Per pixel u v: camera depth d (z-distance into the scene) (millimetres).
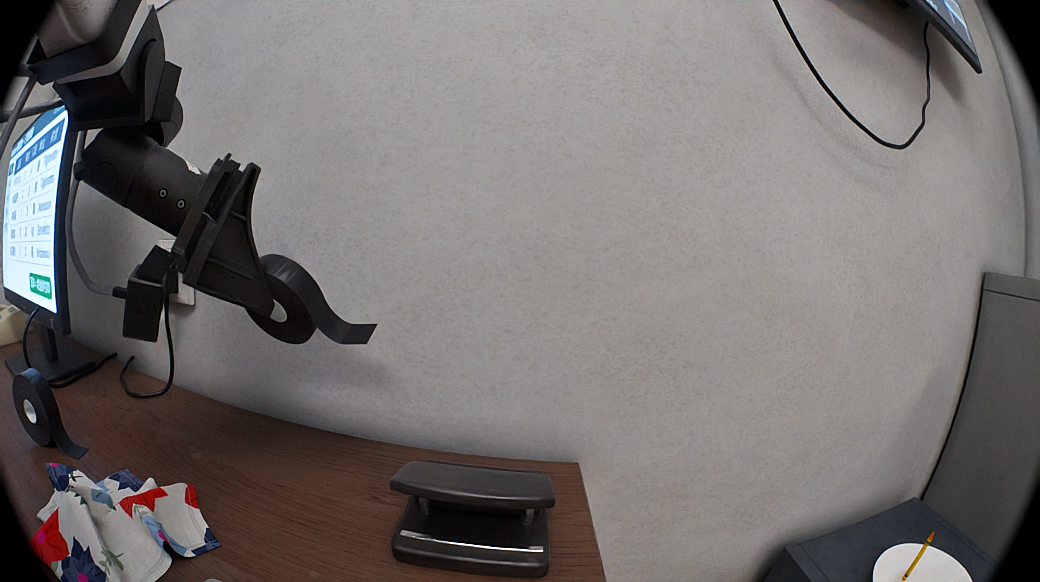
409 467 243
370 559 213
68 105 88
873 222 353
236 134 352
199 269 198
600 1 329
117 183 149
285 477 282
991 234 339
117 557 99
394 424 394
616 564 420
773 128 343
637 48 336
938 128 322
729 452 395
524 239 366
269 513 229
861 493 410
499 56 341
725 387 384
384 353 384
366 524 250
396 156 356
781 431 391
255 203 364
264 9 327
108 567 81
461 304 375
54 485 104
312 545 211
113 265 377
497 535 243
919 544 251
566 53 339
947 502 330
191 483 224
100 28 64
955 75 296
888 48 310
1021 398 200
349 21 334
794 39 289
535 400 387
